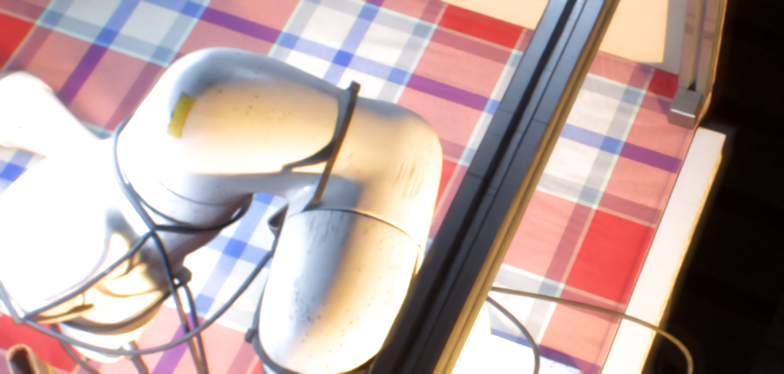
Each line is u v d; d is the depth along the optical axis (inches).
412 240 28.50
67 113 49.95
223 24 54.00
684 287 84.13
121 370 46.77
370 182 28.20
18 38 53.59
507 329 47.48
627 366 46.92
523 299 48.06
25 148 49.80
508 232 25.74
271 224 45.87
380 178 28.32
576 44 27.02
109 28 53.86
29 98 49.27
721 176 88.10
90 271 30.70
